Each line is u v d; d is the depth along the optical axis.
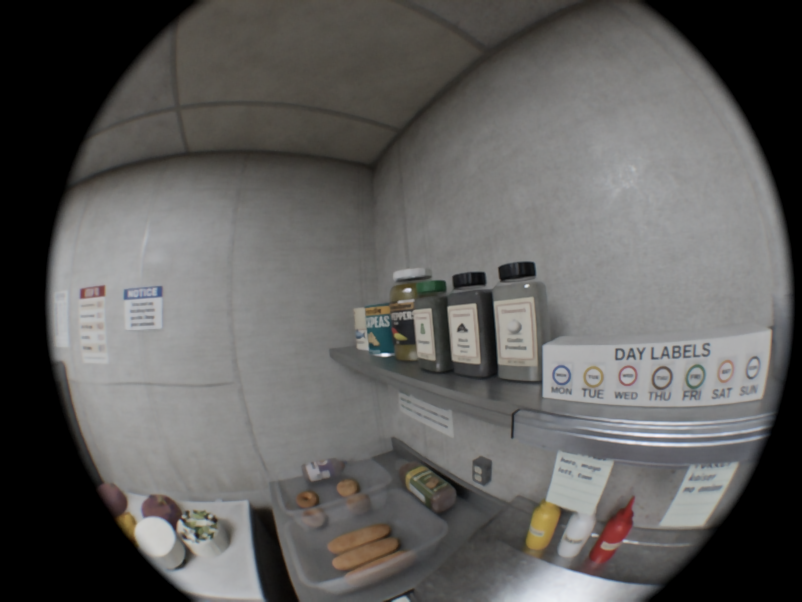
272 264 0.945
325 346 1.067
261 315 0.899
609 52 0.198
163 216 0.579
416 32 0.412
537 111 0.452
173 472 0.446
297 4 0.189
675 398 0.127
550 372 0.270
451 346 0.474
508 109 0.524
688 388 0.114
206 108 0.435
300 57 0.424
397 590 0.289
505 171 0.581
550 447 0.209
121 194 0.356
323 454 0.974
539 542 0.298
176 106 0.310
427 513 0.658
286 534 0.457
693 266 0.220
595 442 0.165
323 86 0.605
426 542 0.501
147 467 0.335
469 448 0.745
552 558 0.248
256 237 0.899
